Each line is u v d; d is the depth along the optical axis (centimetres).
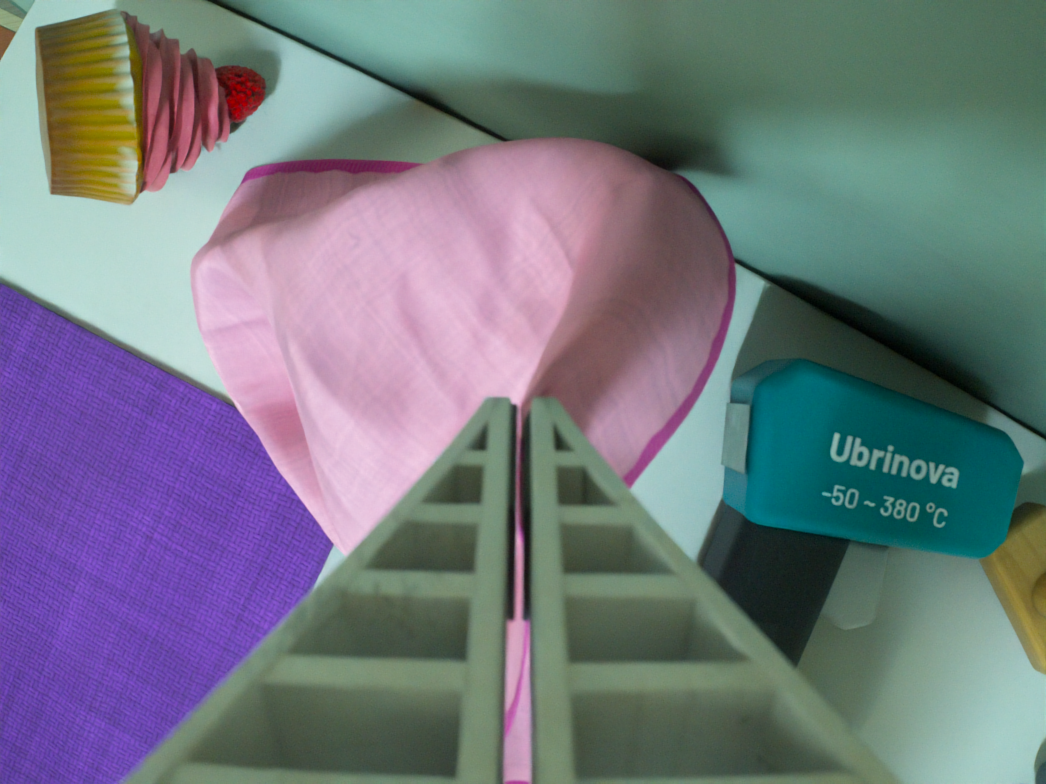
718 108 18.3
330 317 19.1
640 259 14.7
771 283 28.3
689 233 16.4
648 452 15.7
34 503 27.9
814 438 24.1
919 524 24.1
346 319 19.0
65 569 27.9
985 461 24.0
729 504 26.8
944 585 28.1
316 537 27.9
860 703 28.0
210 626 27.8
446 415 19.2
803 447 24.1
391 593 8.0
